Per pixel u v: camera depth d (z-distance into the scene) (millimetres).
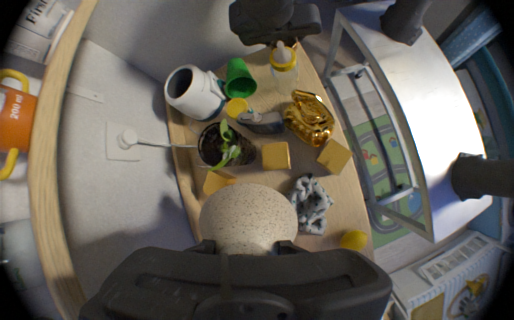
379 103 1066
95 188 192
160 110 418
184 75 356
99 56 225
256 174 396
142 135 332
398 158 1000
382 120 1051
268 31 279
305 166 366
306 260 108
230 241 153
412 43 366
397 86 397
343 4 1163
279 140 386
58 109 68
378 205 817
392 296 699
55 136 65
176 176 414
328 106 359
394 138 1017
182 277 81
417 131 374
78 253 127
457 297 408
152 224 286
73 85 167
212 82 344
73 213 143
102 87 235
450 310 404
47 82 57
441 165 340
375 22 417
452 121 328
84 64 190
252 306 56
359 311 50
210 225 178
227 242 154
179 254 108
